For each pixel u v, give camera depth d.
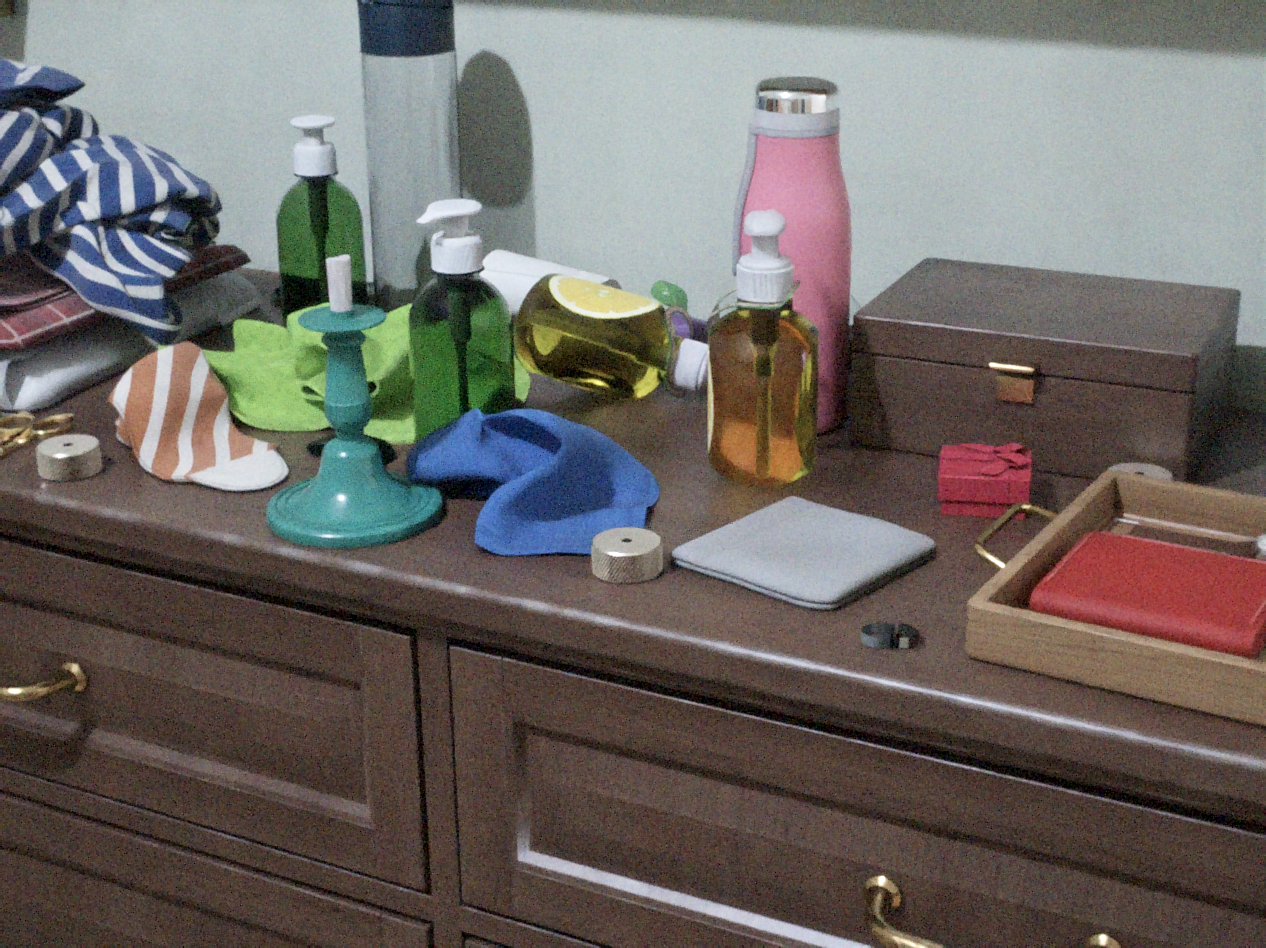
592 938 1.137
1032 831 0.978
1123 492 1.138
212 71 1.681
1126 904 0.972
